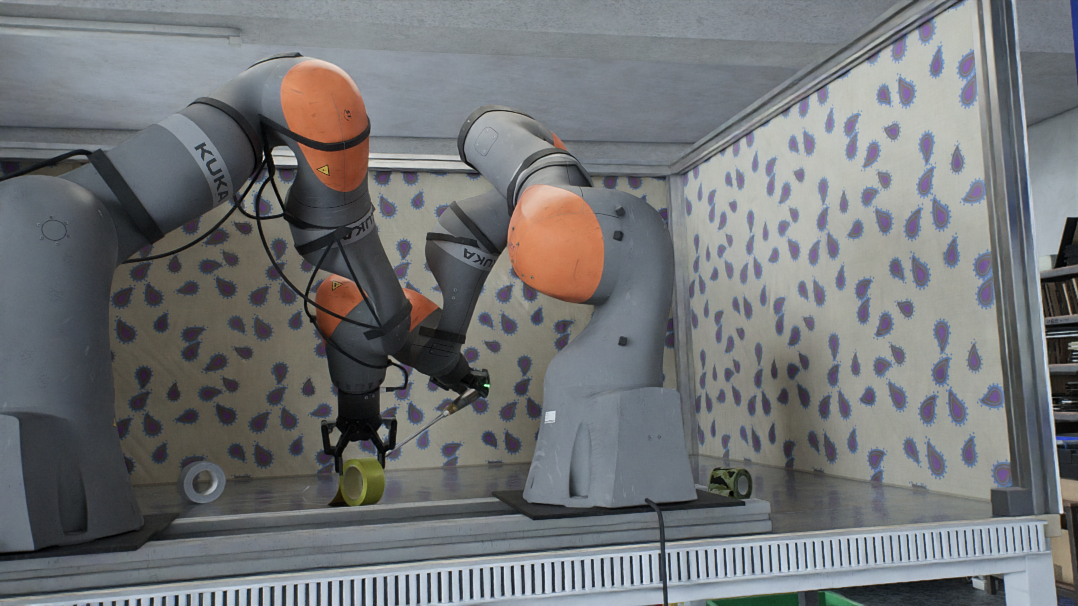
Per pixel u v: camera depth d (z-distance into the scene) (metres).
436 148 7.089
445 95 6.097
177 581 1.004
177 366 2.236
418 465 2.346
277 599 0.990
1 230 1.015
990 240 1.335
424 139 7.077
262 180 2.332
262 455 2.260
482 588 1.045
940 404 1.505
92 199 1.091
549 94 6.153
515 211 1.280
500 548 1.094
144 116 6.338
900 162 1.601
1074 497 4.007
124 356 2.211
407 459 2.341
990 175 1.333
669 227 2.571
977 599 4.368
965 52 1.439
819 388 1.871
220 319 2.271
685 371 2.506
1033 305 1.295
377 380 1.562
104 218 1.095
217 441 2.239
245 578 1.012
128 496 1.098
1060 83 6.367
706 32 3.803
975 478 1.428
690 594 1.141
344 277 1.446
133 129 6.630
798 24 3.895
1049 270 6.205
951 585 4.669
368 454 2.320
